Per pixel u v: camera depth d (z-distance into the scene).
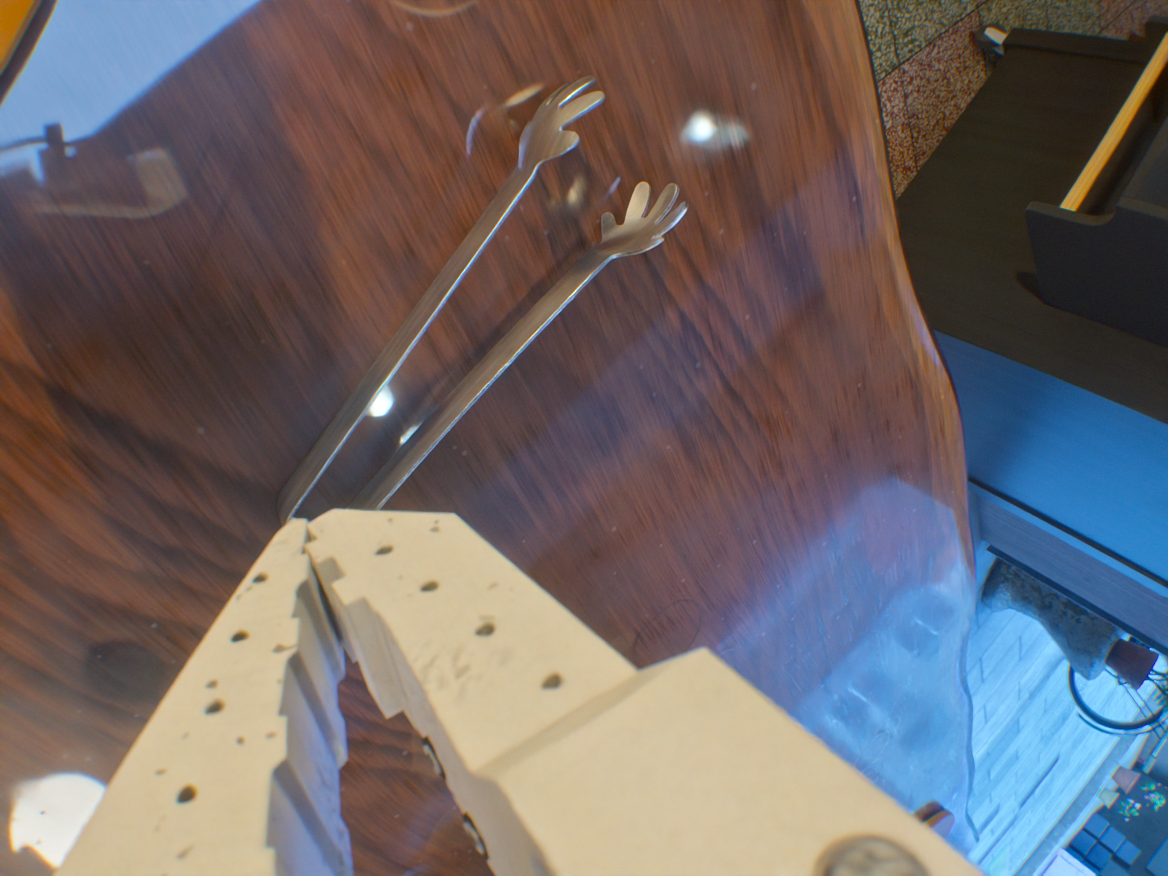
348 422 0.204
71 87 0.145
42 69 0.140
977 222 1.215
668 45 0.225
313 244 0.192
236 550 0.214
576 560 0.295
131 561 0.197
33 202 0.150
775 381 0.318
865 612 0.461
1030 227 0.954
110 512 0.188
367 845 0.297
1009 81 1.323
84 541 0.187
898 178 1.495
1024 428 1.224
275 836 0.055
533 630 0.070
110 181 0.158
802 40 0.252
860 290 0.326
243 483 0.207
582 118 0.219
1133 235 0.815
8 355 0.160
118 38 0.147
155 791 0.057
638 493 0.299
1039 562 2.292
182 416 0.190
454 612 0.074
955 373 1.249
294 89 0.173
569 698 0.062
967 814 0.952
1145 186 0.795
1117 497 1.162
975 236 1.205
